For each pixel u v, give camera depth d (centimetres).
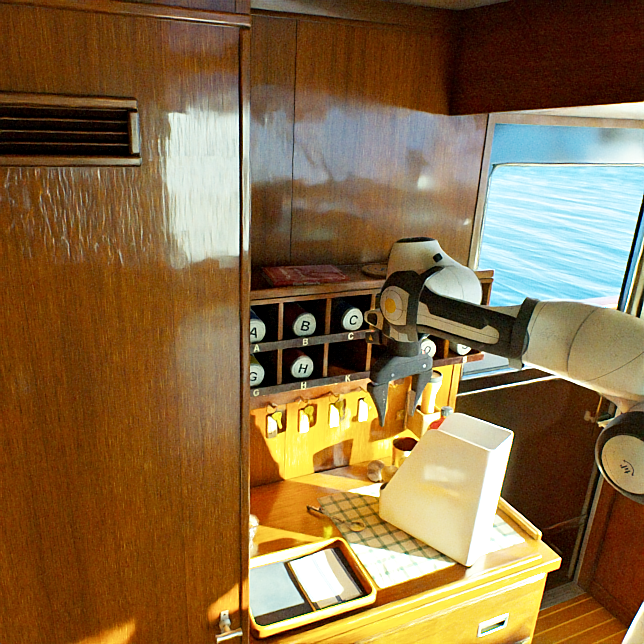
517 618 133.9
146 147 67.2
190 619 94.0
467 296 93.7
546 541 229.1
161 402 78.9
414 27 127.6
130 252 70.5
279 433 150.5
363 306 127.1
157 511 84.5
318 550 130.0
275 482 154.7
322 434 156.3
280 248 133.0
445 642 125.5
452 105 137.2
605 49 99.1
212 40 66.2
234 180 72.7
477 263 167.2
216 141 70.2
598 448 69.1
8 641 81.8
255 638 109.1
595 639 219.2
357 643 114.0
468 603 124.6
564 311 77.0
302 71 121.4
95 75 62.7
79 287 69.5
